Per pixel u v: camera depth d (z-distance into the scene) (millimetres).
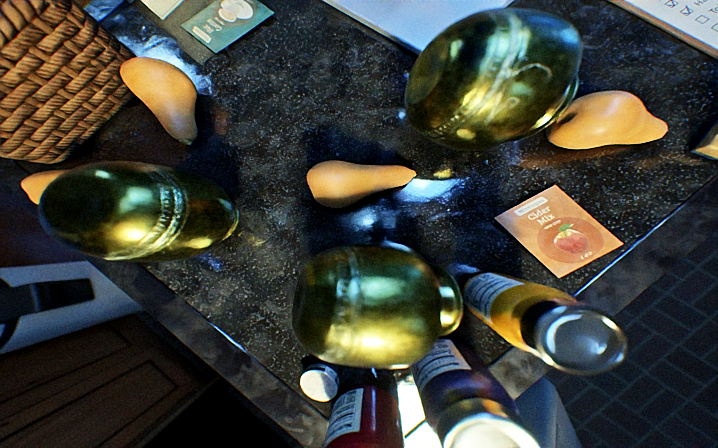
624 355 131
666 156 243
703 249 1055
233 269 269
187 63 304
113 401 820
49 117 257
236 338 261
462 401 152
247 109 290
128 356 977
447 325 180
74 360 857
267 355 256
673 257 232
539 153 254
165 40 311
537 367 232
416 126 208
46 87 238
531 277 242
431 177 262
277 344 256
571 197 247
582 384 1038
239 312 263
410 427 236
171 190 175
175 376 1019
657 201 239
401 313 129
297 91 287
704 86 247
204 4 312
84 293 730
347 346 126
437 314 137
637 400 1014
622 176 245
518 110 161
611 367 131
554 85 150
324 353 133
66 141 285
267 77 292
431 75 174
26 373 753
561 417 436
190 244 197
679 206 238
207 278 271
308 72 288
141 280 277
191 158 289
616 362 131
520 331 149
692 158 241
